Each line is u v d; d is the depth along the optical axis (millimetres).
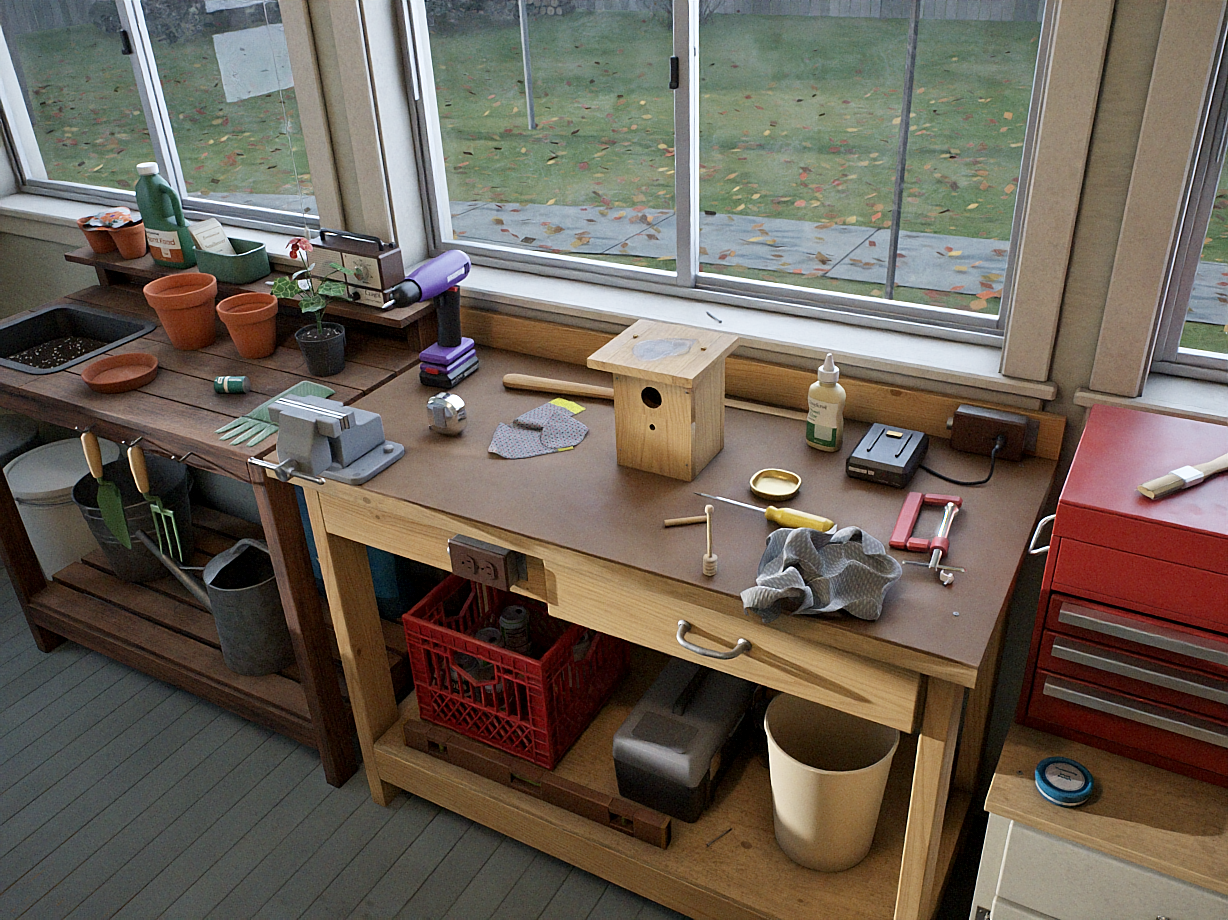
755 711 2054
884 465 1643
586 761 2099
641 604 1564
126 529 2229
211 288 2259
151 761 2406
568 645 2030
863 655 1366
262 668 2369
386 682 2163
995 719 2051
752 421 1867
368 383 2115
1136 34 1422
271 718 2315
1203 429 1455
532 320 2124
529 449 1803
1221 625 1285
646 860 1885
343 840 2188
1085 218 1558
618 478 1712
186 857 2165
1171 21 1382
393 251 2154
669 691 2035
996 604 1389
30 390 2148
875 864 1859
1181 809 1358
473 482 1718
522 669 1975
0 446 2988
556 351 2120
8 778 2377
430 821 2223
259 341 2222
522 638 2308
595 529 1583
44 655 2753
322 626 2144
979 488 1643
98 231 2564
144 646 2486
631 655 2374
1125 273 1551
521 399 1980
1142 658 1345
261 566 2457
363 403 1990
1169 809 1359
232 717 2522
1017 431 1675
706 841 1916
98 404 2077
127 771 2382
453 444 1834
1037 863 1412
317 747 2274
